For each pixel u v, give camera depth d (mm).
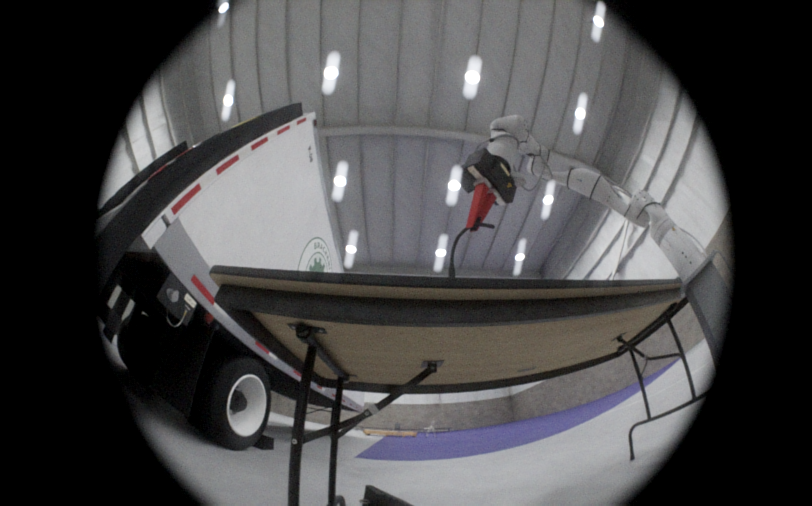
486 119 7419
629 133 5347
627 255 6668
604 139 6857
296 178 2204
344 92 6543
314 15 3770
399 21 4355
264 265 1731
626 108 4937
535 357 618
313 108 6874
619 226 7096
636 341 753
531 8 3300
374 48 5273
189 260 829
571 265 10682
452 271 382
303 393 355
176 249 717
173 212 664
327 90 6384
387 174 9438
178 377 720
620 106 5255
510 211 10863
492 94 6579
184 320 761
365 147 8421
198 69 3633
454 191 9891
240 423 1179
